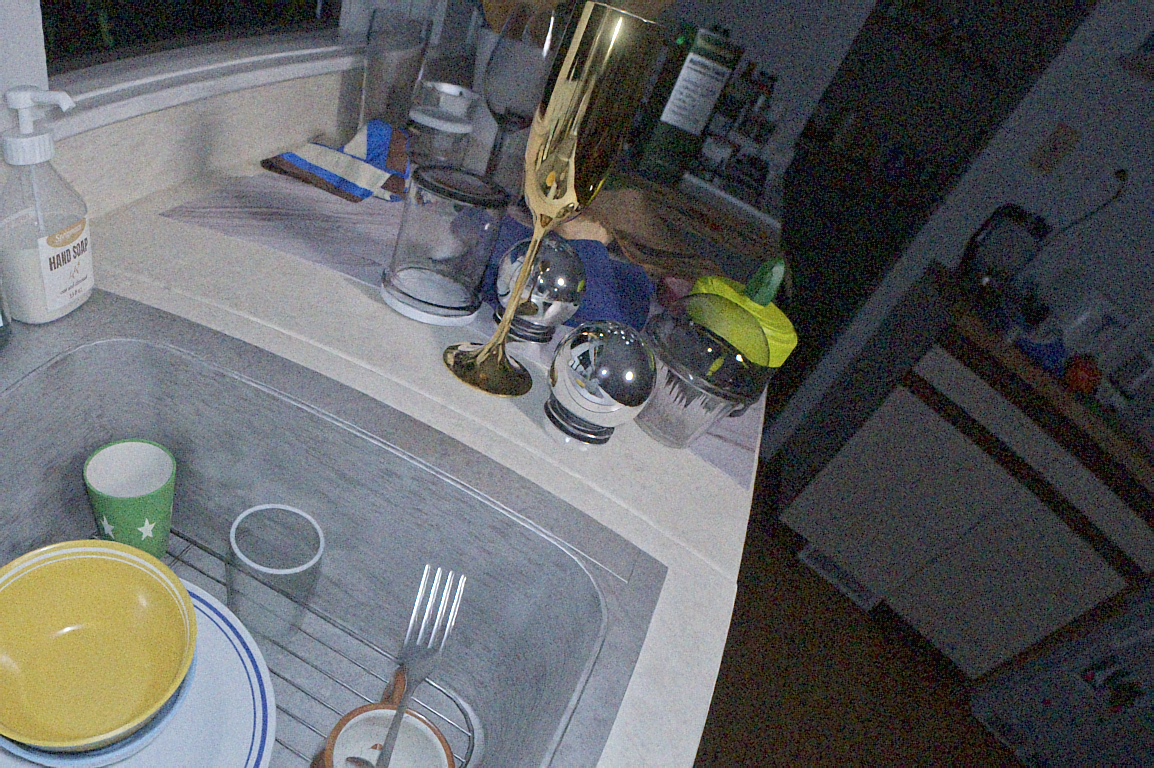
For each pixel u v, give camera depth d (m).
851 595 1.685
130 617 0.436
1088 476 0.921
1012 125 0.789
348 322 0.451
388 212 0.559
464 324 0.459
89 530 0.571
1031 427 0.958
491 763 0.456
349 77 0.625
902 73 1.576
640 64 0.214
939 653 1.581
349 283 0.480
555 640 0.404
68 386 0.430
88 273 0.413
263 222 0.521
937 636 1.499
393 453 0.384
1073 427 0.894
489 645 0.468
